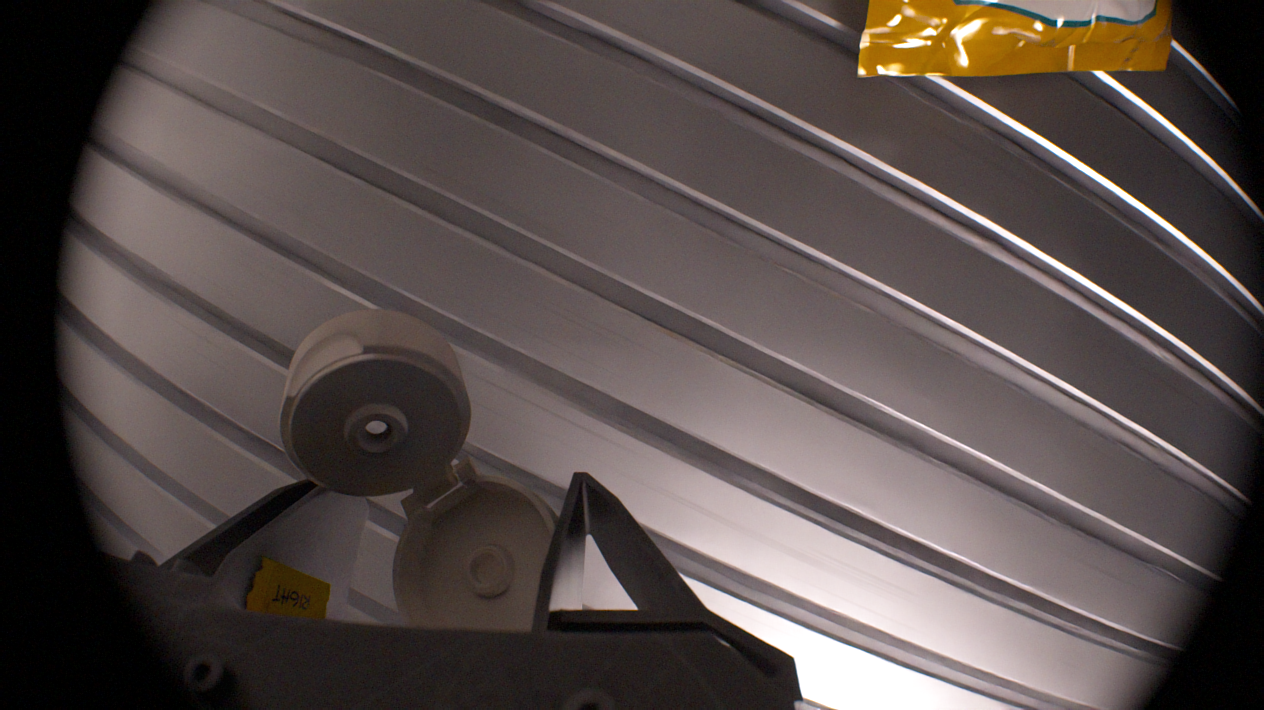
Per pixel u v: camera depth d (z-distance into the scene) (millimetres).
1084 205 179
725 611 188
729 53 176
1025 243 180
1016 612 189
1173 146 185
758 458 185
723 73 177
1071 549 187
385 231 180
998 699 192
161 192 180
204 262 181
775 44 176
